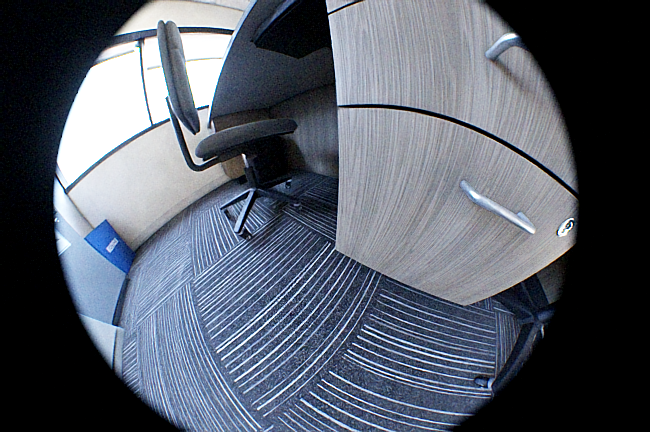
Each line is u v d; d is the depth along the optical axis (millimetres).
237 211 673
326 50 180
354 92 91
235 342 137
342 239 260
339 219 230
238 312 222
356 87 85
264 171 936
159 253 317
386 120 91
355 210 190
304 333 193
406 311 189
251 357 111
